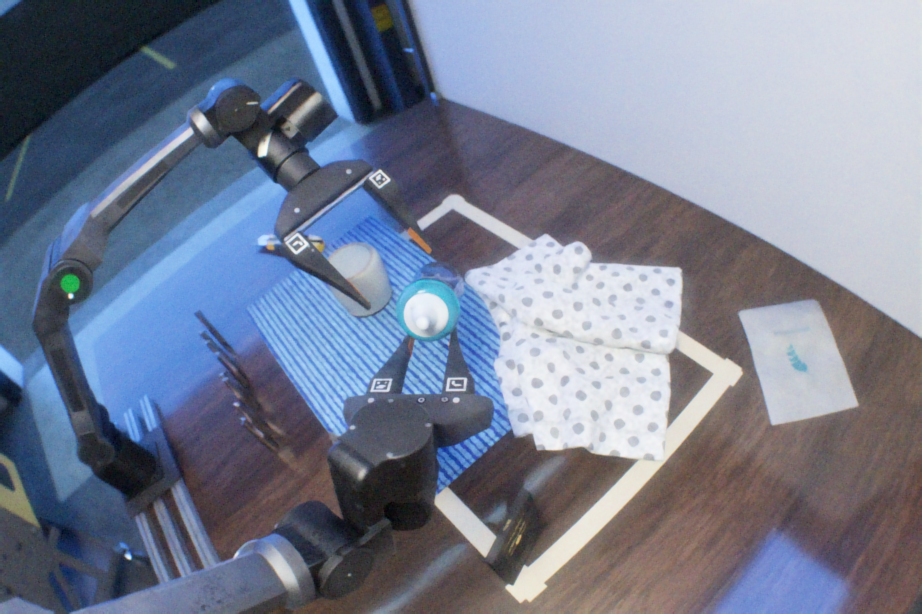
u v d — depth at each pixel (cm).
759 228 74.9
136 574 135.4
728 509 52.4
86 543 132.3
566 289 71.4
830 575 43.0
